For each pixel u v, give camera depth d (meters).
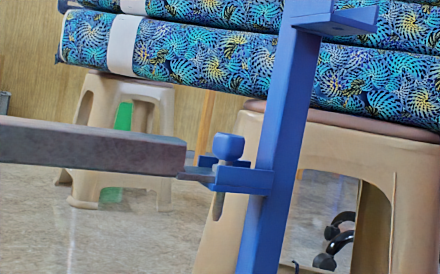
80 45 0.717
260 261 0.352
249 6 0.662
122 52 0.697
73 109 2.799
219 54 0.658
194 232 1.554
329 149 0.615
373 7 0.309
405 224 0.598
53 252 1.188
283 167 0.348
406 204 0.597
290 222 1.905
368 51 0.613
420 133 0.605
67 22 0.723
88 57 0.717
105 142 0.294
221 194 0.341
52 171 2.066
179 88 3.038
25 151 0.276
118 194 1.871
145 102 1.982
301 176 3.047
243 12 0.665
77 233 1.353
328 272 0.928
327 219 2.071
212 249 0.641
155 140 0.308
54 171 2.073
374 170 0.606
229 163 0.339
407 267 0.595
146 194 1.950
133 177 1.676
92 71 1.754
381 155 0.606
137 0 0.708
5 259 1.099
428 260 0.602
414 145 0.599
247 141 0.638
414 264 0.595
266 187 0.337
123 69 0.708
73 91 2.784
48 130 0.280
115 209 1.658
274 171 0.346
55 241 1.264
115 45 0.699
